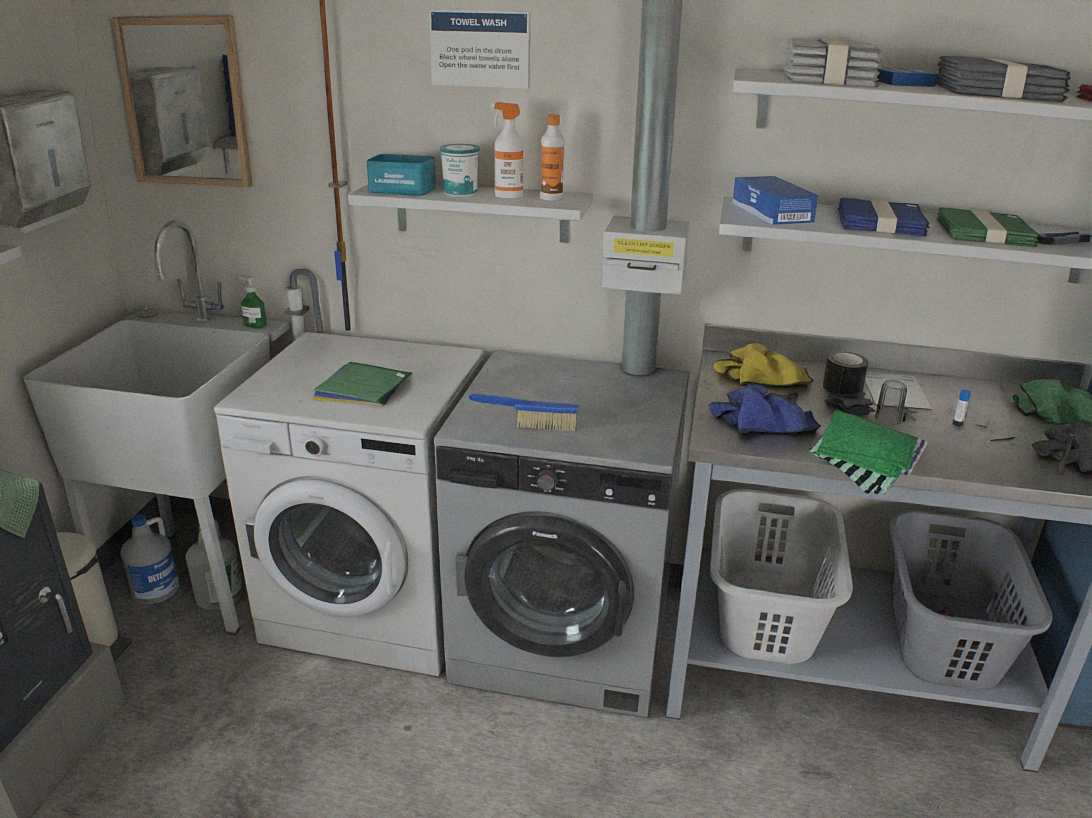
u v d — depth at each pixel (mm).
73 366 2618
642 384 2475
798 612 2268
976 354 2407
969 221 2096
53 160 2374
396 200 2372
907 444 1973
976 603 2598
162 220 2784
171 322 2811
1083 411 2195
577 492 2154
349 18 2374
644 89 2179
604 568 2185
